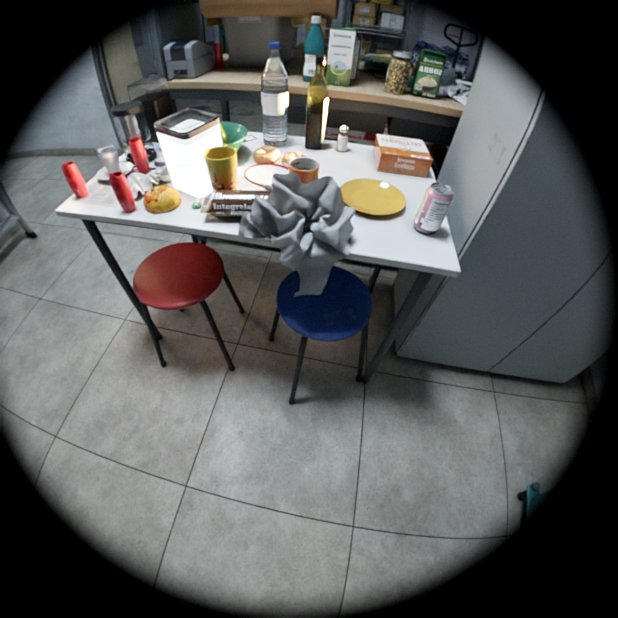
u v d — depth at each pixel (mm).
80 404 1088
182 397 1139
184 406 1116
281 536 851
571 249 659
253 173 844
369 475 979
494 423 1097
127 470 949
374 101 949
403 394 1178
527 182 571
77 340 1279
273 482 958
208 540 831
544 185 563
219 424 1079
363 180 810
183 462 984
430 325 1025
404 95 958
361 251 634
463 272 808
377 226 696
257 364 1246
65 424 1030
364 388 1194
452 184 899
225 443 1035
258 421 1093
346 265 1662
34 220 1887
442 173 1009
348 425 1093
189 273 969
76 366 1195
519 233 670
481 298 870
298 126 3048
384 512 901
